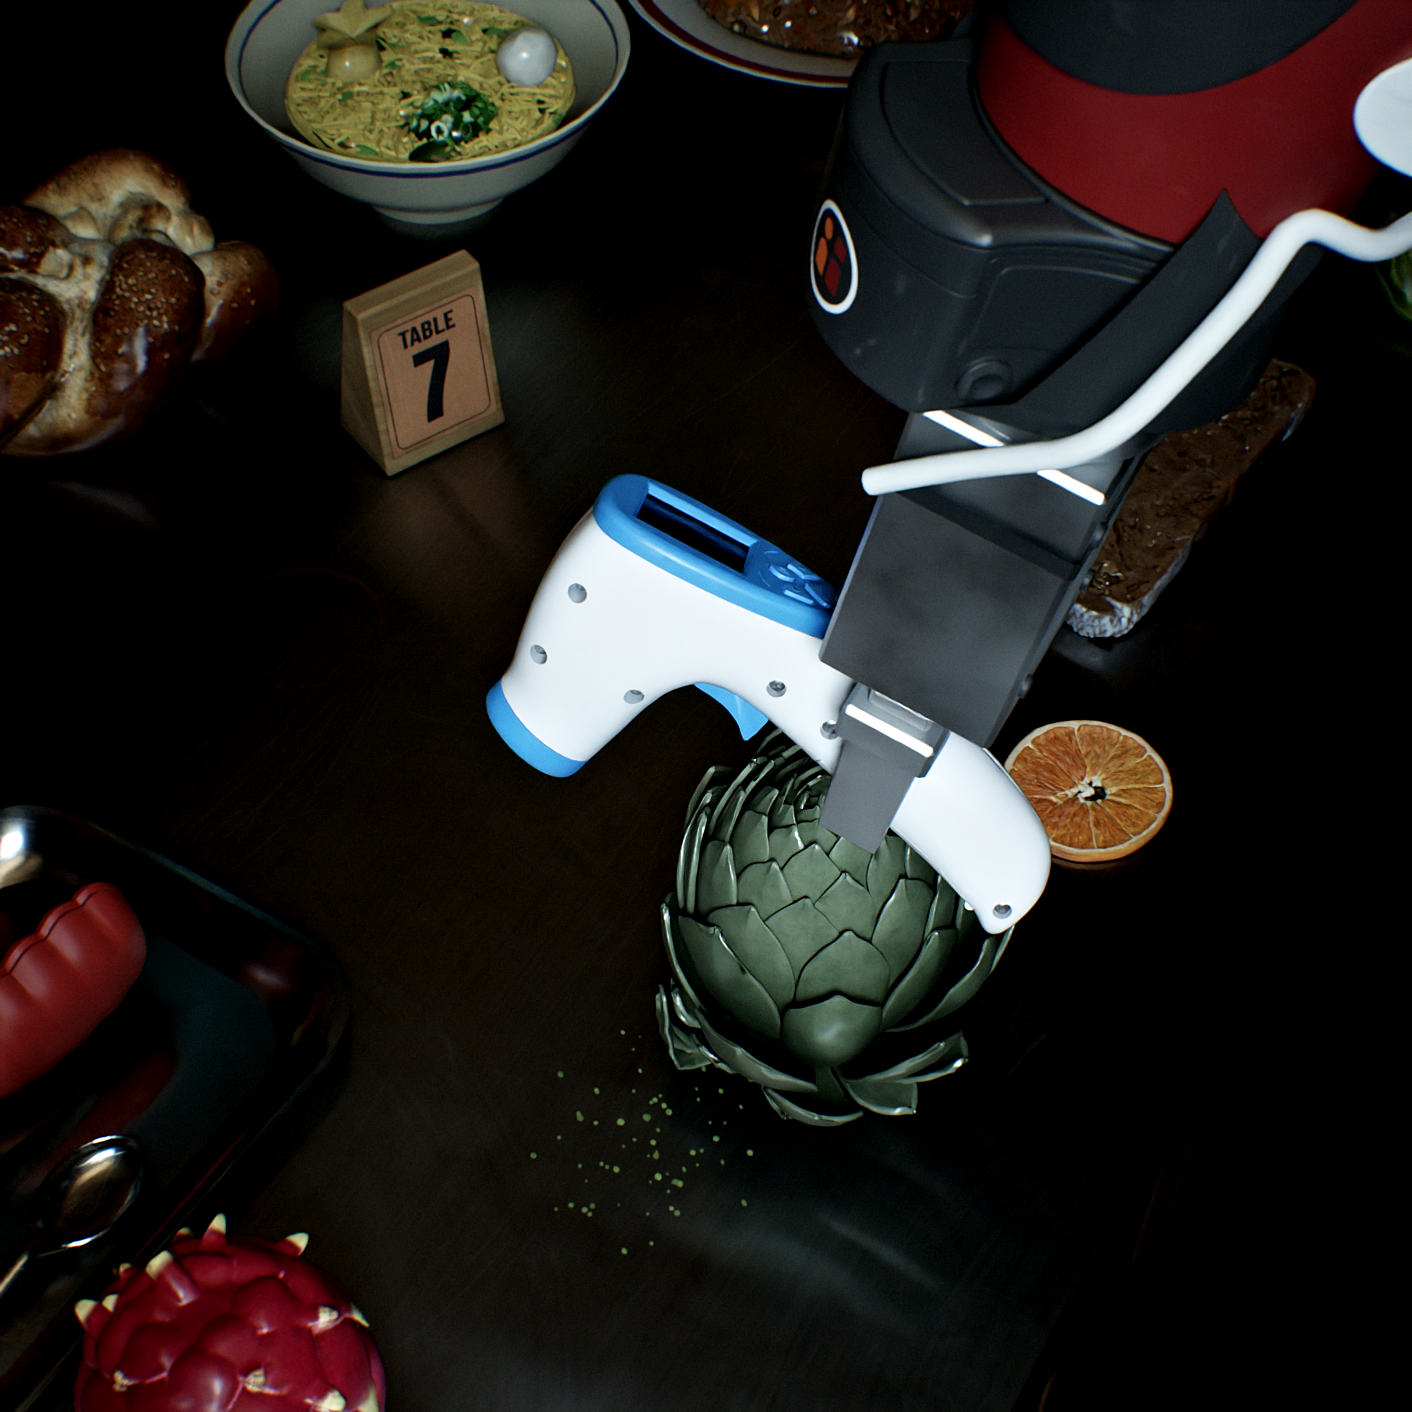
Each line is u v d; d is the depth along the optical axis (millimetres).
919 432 562
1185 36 449
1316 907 1364
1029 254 491
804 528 1042
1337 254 1166
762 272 1146
